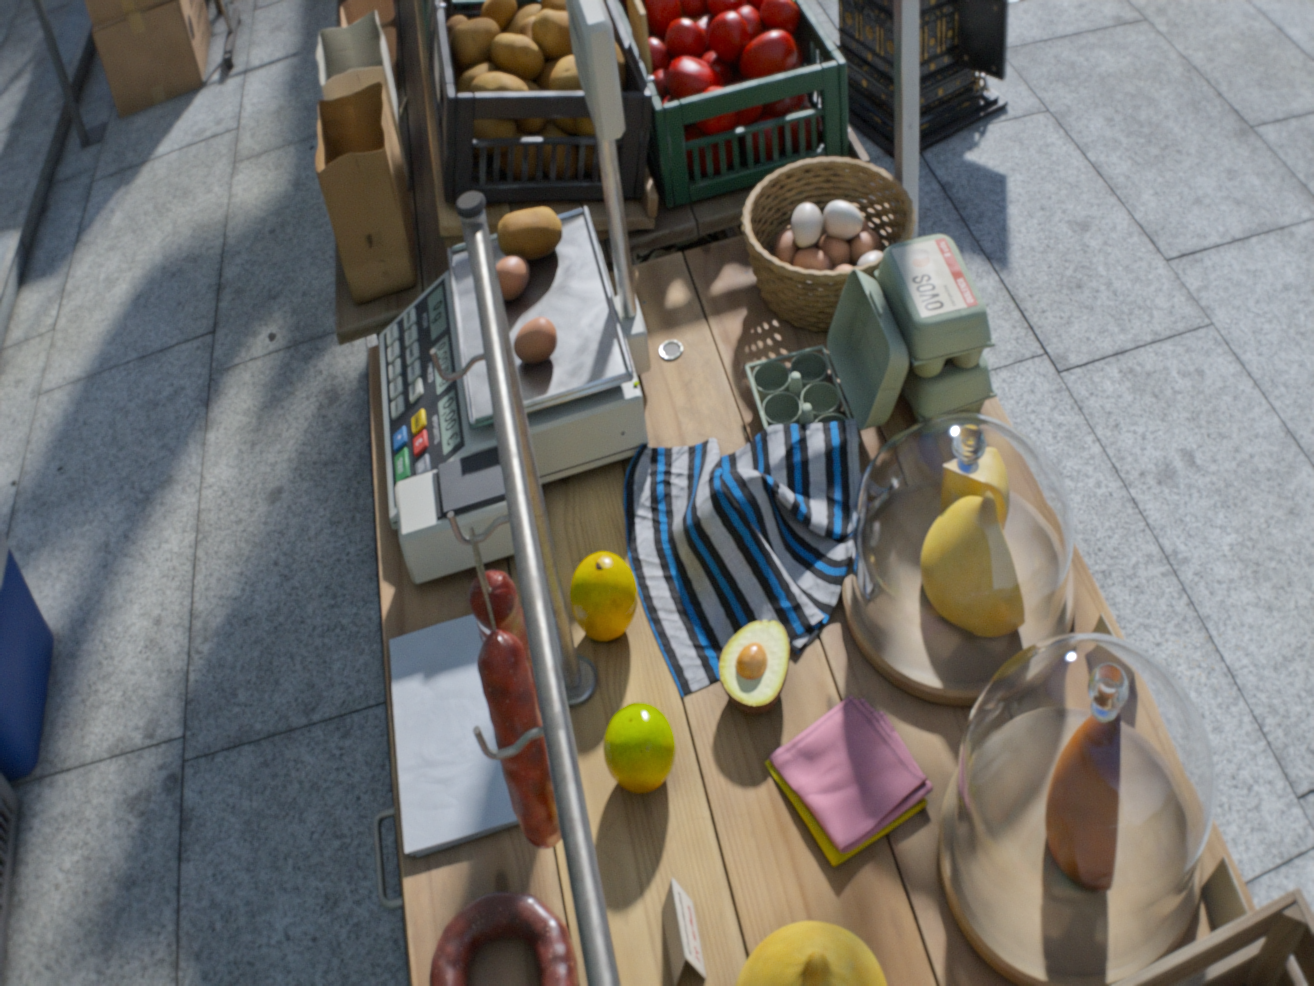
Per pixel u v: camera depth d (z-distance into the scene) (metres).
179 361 3.164
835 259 1.599
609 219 1.435
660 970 1.054
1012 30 3.691
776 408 1.465
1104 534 2.370
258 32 4.463
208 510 2.770
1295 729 2.015
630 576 1.268
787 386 1.465
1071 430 2.563
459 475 1.352
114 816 2.246
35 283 3.567
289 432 2.905
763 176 1.773
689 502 1.376
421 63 2.006
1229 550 2.295
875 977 0.975
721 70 1.811
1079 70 3.498
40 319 3.426
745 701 1.182
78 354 3.270
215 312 3.284
